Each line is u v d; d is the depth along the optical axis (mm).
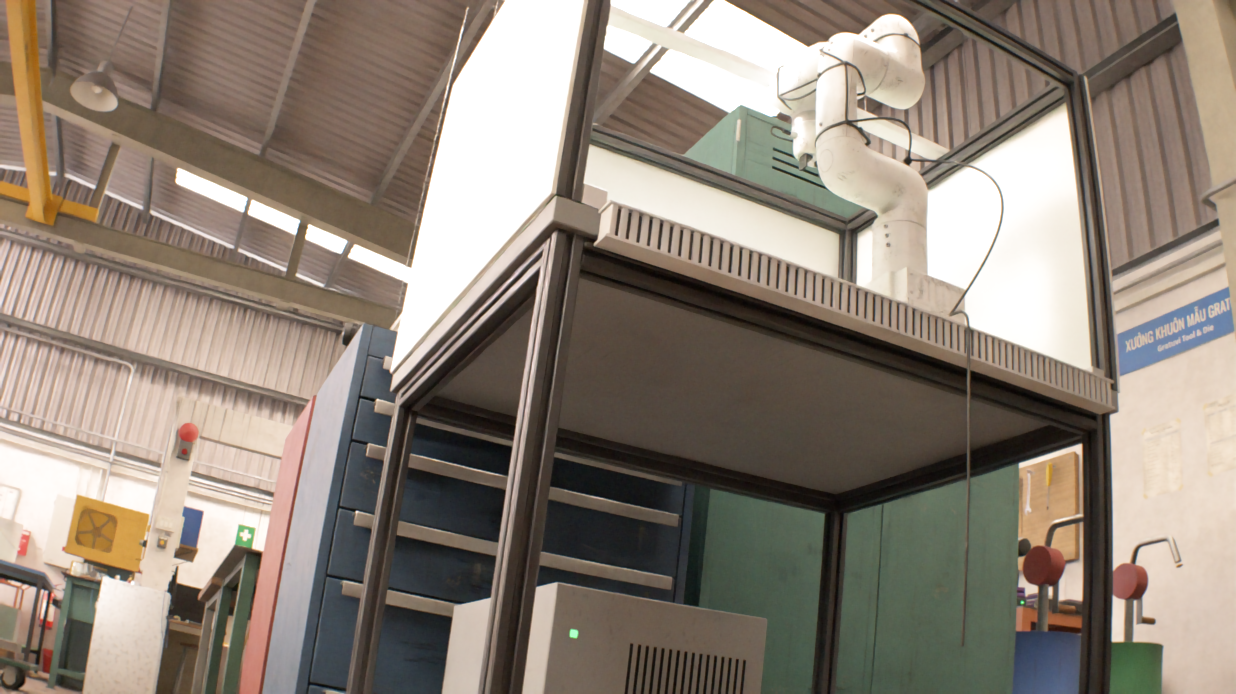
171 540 6882
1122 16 4826
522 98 1375
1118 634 3797
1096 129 4886
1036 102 1742
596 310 1317
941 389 1336
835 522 1968
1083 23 5091
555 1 1363
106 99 7498
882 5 6271
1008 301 1733
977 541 2381
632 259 1154
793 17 6604
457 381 1629
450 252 1529
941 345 1261
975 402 1460
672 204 2085
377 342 1862
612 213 1113
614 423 1730
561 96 1193
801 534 2176
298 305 9185
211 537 10560
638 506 1944
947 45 6162
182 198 10988
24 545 9580
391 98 8458
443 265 1551
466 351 1428
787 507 2182
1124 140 4650
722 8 6675
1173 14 4303
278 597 2091
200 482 10661
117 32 8376
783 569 2132
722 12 6739
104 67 7350
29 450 9944
